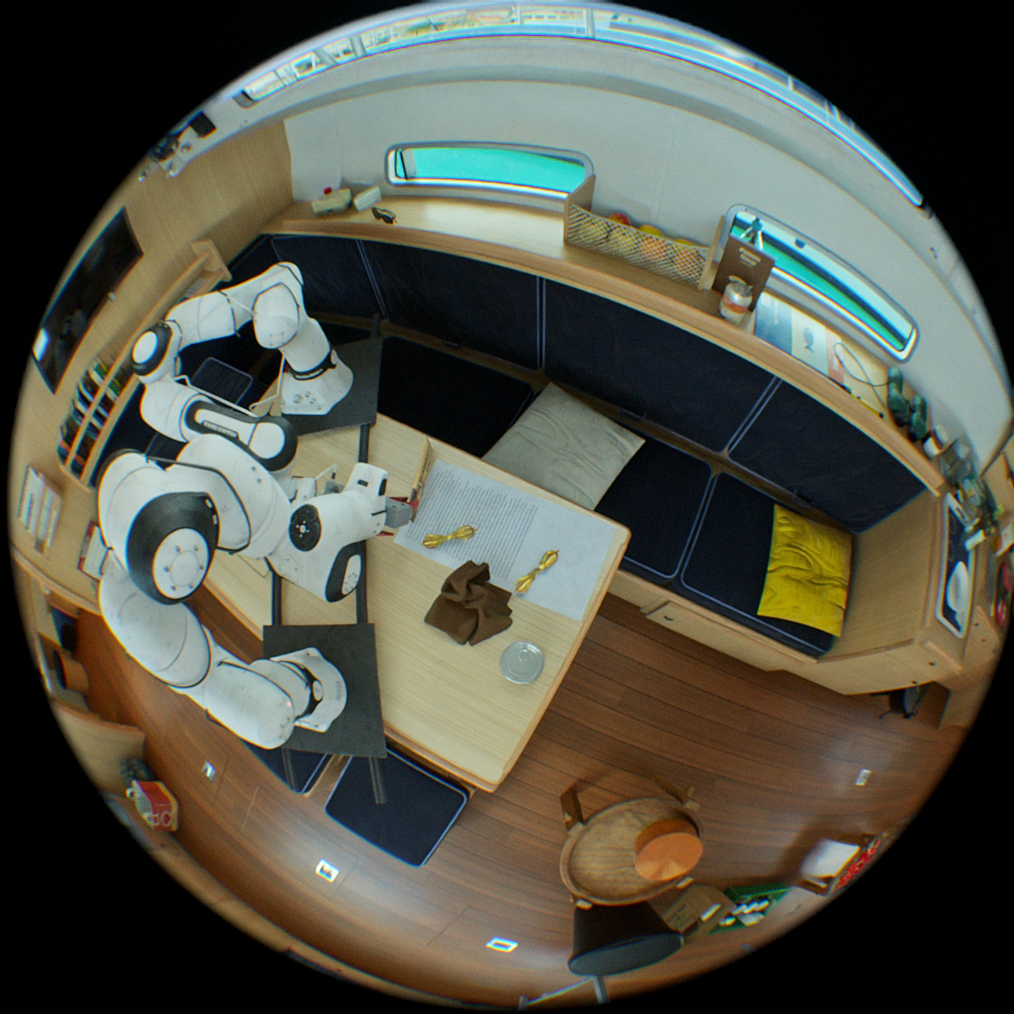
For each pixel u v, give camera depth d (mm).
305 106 571
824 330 888
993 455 592
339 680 806
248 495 411
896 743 1168
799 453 1050
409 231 1007
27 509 460
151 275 839
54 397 560
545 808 1326
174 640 338
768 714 1391
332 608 902
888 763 1127
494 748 786
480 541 946
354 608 902
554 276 961
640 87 388
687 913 892
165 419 634
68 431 674
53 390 507
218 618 1623
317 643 848
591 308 1036
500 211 1087
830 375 830
